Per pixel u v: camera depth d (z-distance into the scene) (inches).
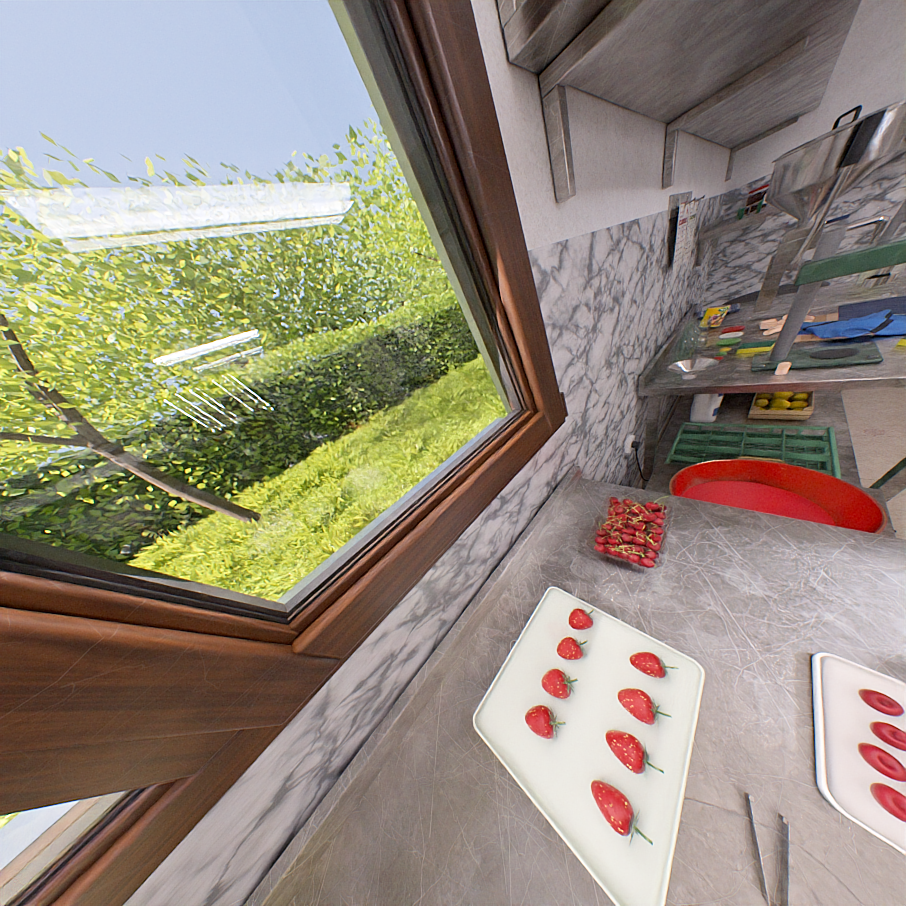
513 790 11.07
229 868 9.44
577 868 9.17
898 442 46.20
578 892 8.82
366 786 12.42
